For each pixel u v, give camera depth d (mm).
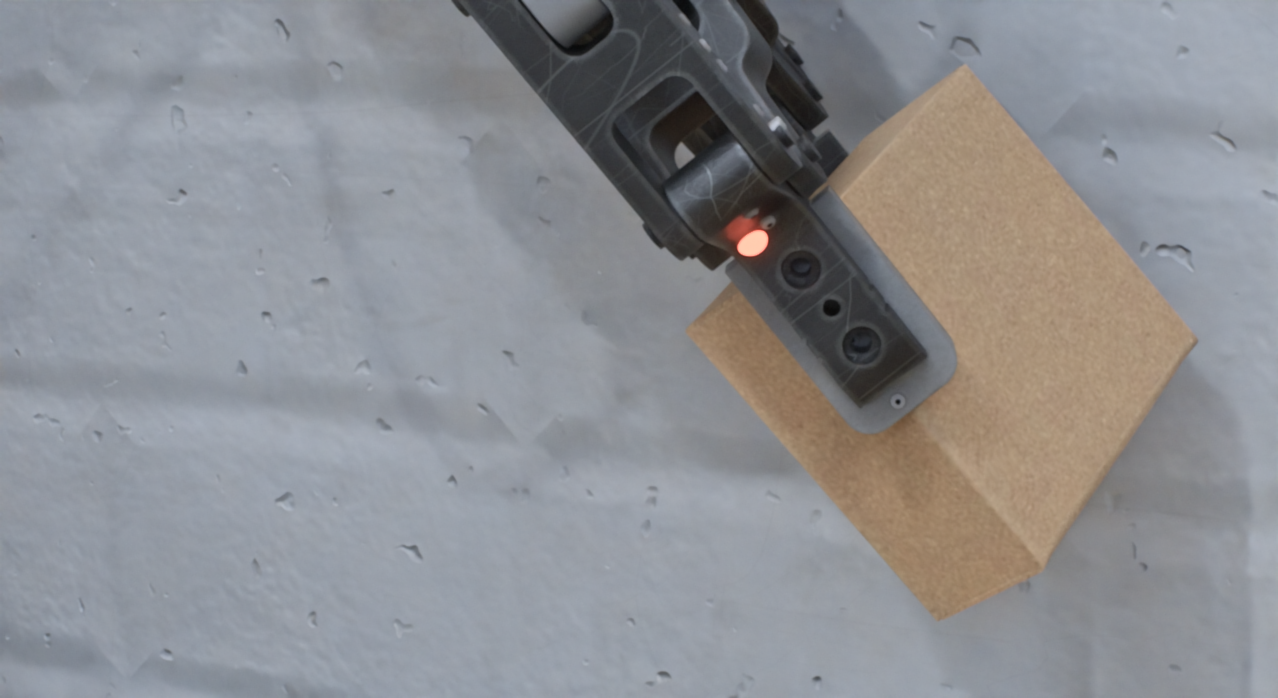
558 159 587
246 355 646
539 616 619
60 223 669
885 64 541
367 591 644
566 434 603
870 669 577
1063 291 479
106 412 675
